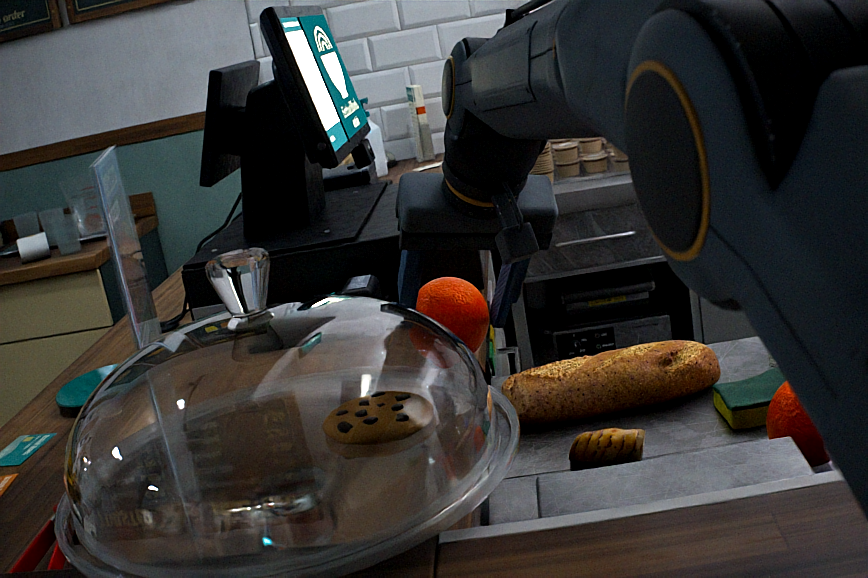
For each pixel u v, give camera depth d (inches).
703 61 11.27
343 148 56.90
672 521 20.26
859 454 9.41
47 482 39.03
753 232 10.92
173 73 109.95
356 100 66.34
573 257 89.85
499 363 63.91
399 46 108.01
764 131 10.77
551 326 96.22
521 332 92.00
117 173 39.63
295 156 58.57
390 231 54.96
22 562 30.59
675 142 11.90
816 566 17.58
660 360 40.63
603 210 88.55
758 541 18.84
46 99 111.41
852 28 11.15
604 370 40.76
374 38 107.99
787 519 19.37
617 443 35.97
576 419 40.80
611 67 14.92
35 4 107.93
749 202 10.89
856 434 9.40
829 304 9.66
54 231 113.66
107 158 36.96
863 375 9.11
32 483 39.15
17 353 99.63
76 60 110.02
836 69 10.89
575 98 16.96
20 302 98.07
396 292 54.65
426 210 31.29
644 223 88.67
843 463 9.78
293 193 59.18
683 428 38.52
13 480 39.71
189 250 115.47
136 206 113.62
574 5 16.99
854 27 11.14
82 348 99.04
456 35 107.39
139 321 35.86
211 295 55.25
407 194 31.59
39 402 49.47
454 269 54.14
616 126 15.25
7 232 114.27
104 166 35.37
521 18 23.82
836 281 9.64
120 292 101.57
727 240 11.47
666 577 18.33
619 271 97.54
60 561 30.94
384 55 108.35
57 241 108.57
